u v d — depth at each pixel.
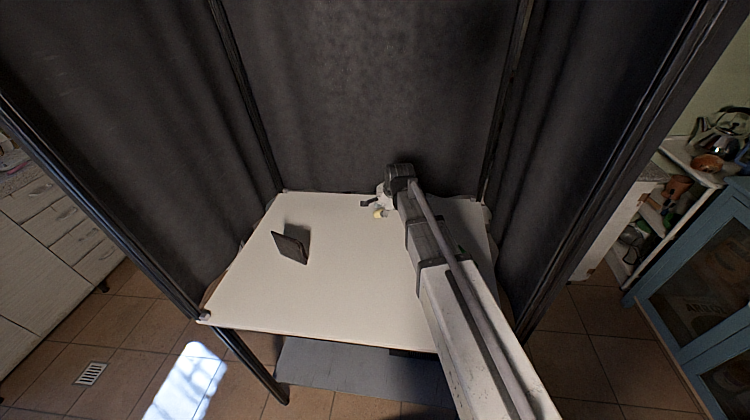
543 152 0.589
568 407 1.300
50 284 1.604
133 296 1.913
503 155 0.942
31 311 1.528
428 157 1.083
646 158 0.321
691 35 0.241
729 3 0.225
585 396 1.328
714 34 0.239
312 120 1.029
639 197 1.248
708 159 1.254
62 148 0.501
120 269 2.100
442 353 0.417
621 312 1.621
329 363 1.288
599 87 0.428
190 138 0.786
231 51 0.890
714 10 0.232
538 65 0.659
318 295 0.852
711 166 1.247
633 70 0.355
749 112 1.224
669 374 1.375
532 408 0.318
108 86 0.575
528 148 0.720
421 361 1.270
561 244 0.436
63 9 0.499
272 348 1.588
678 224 1.315
